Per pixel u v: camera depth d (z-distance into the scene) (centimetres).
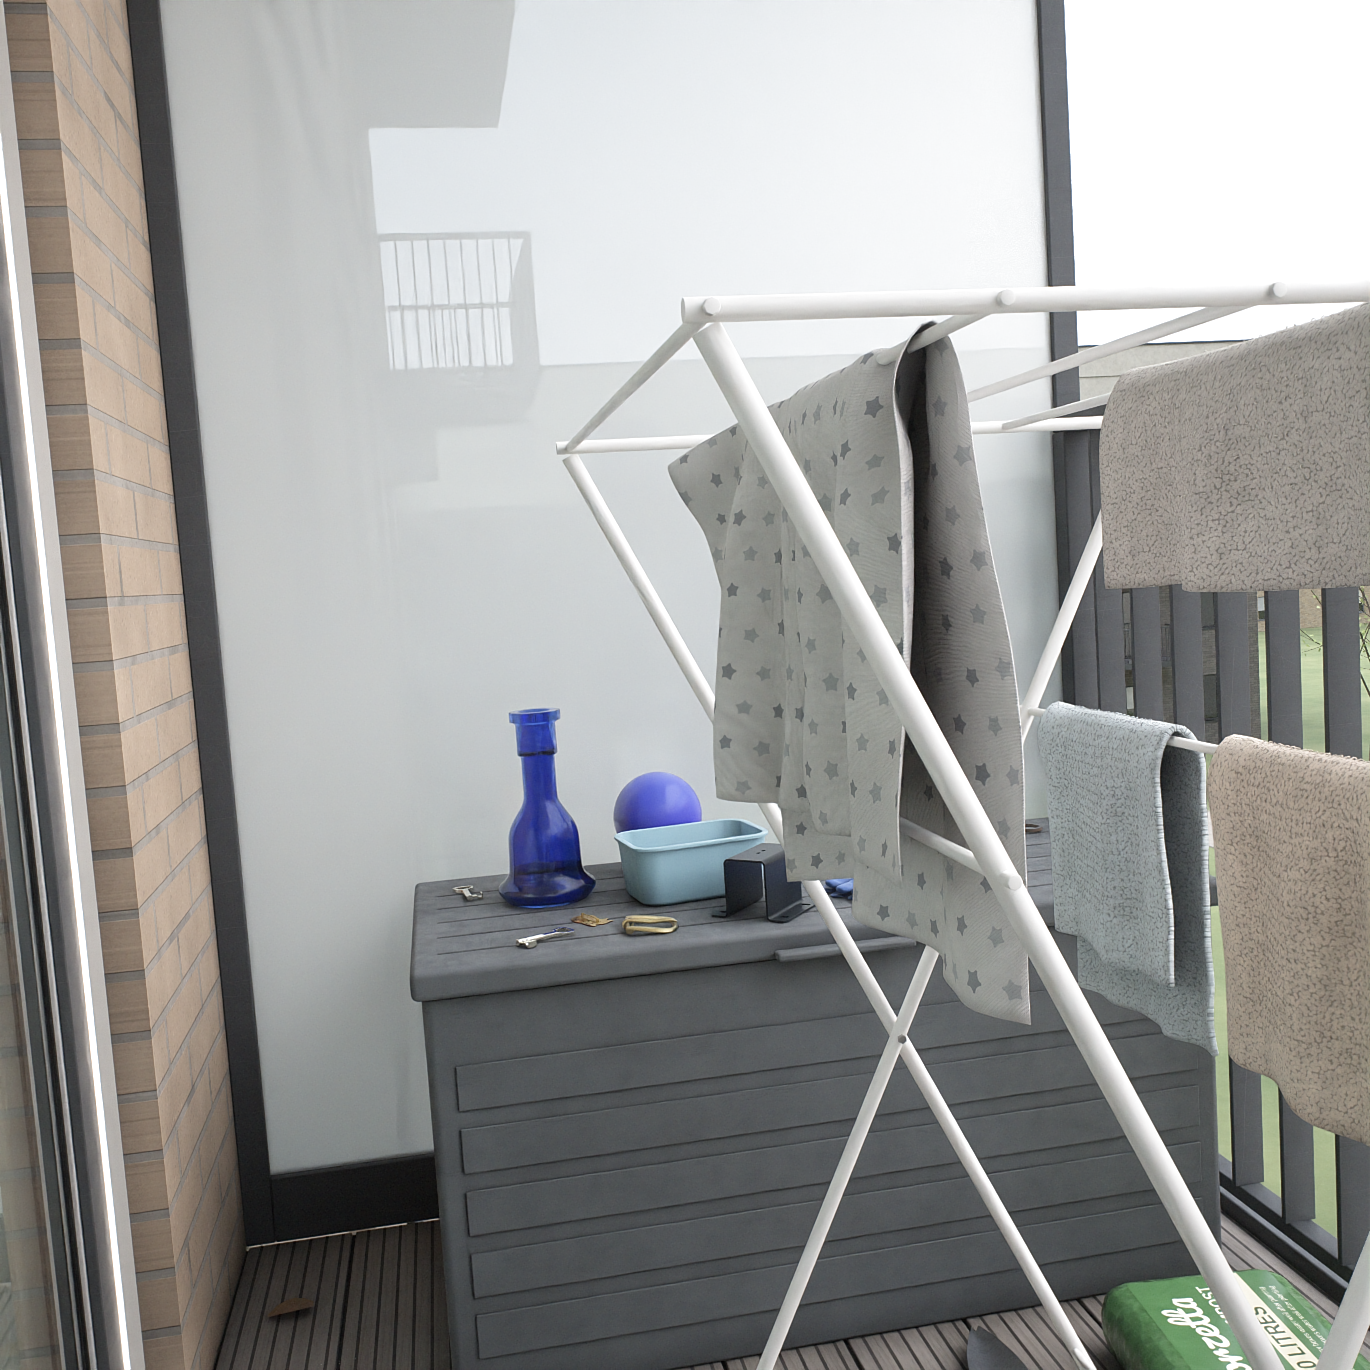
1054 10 197.0
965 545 62.5
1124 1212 161.3
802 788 83.6
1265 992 80.8
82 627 137.8
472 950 149.7
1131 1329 142.2
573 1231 148.9
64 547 136.9
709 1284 152.1
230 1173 180.6
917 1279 156.8
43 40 133.2
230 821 183.4
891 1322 156.9
